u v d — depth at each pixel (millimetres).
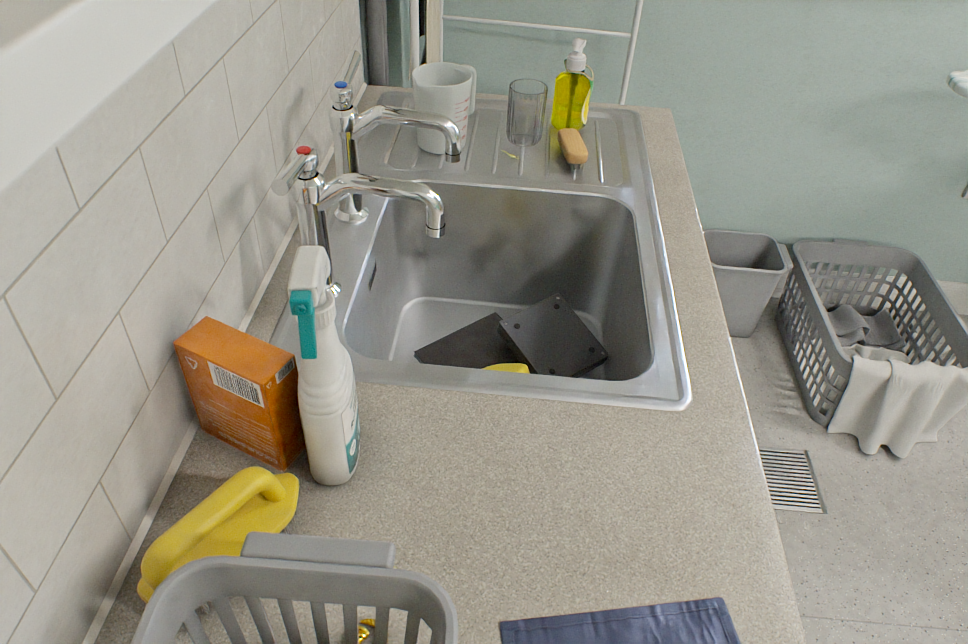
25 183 464
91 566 584
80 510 561
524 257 1226
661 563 661
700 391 828
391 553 508
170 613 482
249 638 594
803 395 2060
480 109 1364
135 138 594
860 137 2022
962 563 1677
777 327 2294
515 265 1238
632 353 981
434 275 1266
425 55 1562
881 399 1846
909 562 1675
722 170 2133
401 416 782
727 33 1868
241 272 861
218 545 616
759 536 686
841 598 1601
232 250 827
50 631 533
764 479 737
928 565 1670
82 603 574
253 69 838
